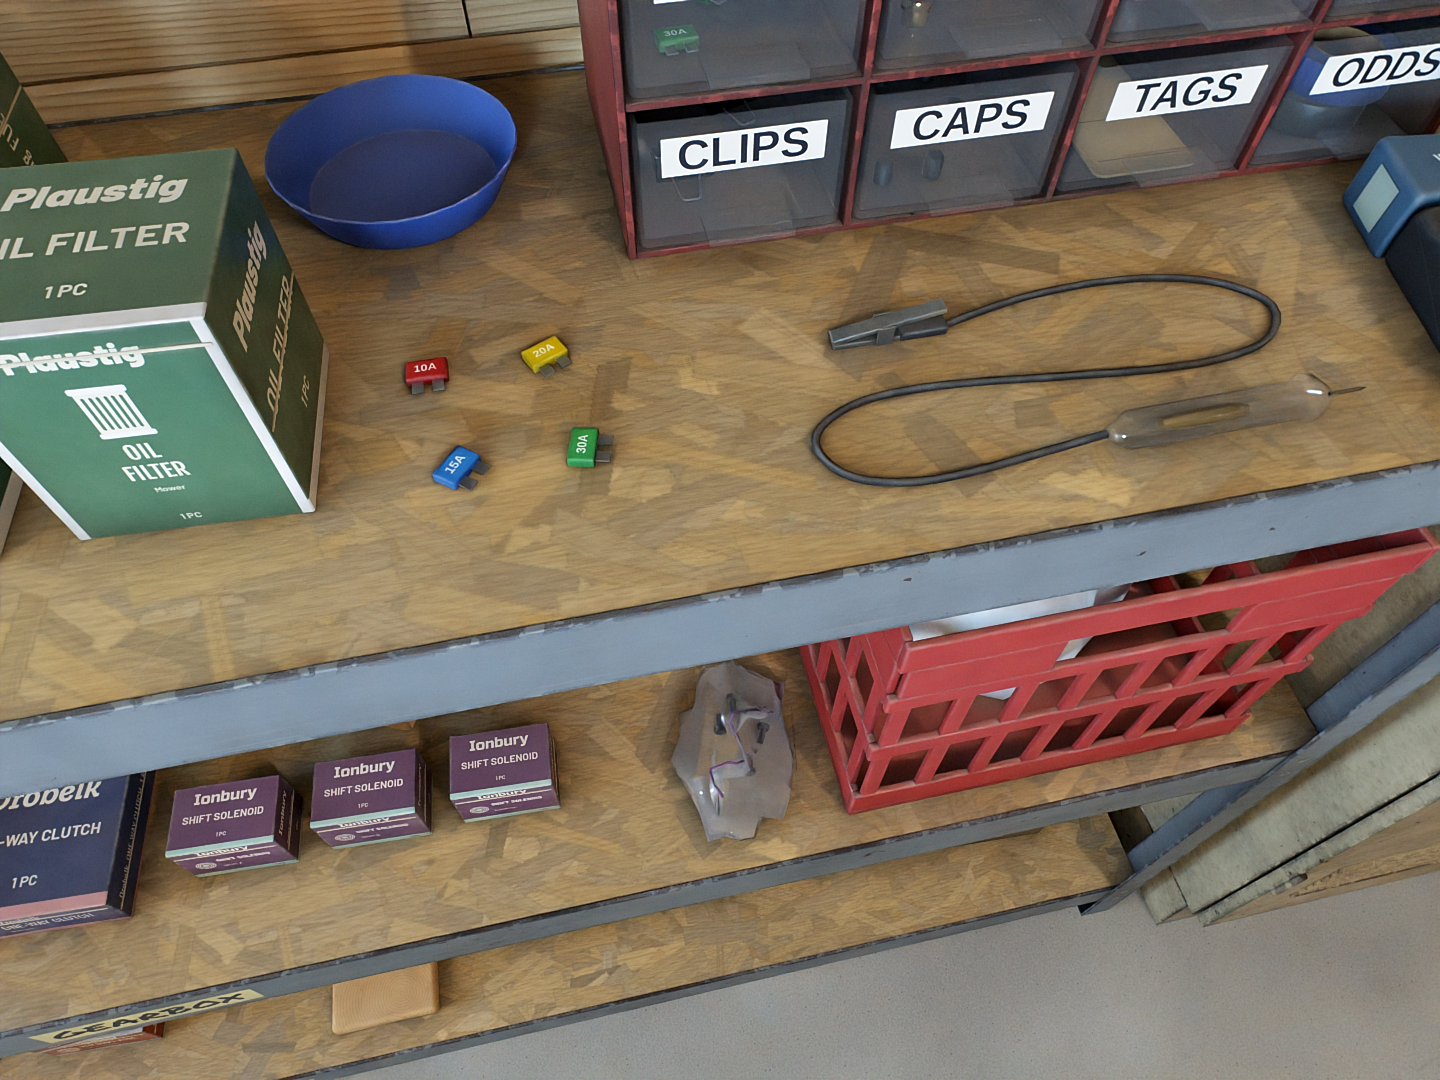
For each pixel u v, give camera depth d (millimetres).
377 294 484
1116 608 545
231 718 380
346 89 535
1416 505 451
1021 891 1135
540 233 511
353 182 530
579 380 452
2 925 684
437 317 475
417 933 710
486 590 387
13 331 314
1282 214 522
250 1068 1029
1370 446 431
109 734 370
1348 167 546
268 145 503
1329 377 455
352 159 542
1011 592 435
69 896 686
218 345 329
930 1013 1170
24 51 533
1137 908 1239
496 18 572
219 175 361
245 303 358
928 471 422
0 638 374
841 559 396
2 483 402
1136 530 412
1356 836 858
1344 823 866
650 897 730
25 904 683
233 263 351
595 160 547
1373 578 587
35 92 553
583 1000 1068
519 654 387
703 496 414
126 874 714
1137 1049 1149
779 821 758
